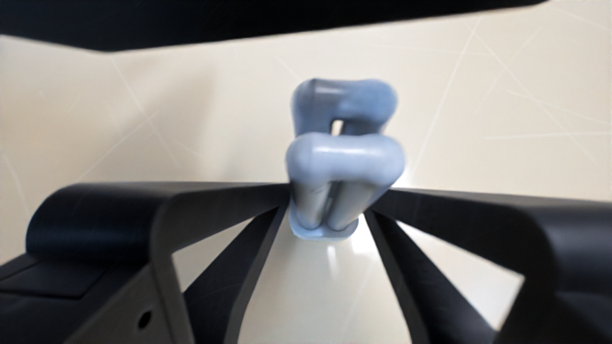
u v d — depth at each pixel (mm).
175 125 168
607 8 203
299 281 123
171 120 170
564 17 200
